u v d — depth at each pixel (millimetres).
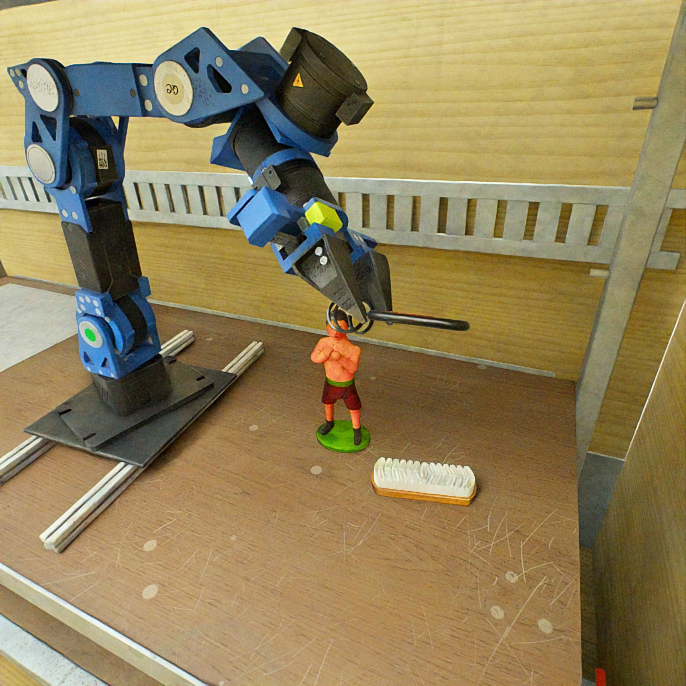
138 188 1093
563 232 744
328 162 858
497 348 893
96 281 496
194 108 335
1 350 831
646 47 596
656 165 489
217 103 325
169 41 878
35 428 585
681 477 604
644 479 752
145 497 508
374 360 752
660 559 623
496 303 850
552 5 616
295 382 703
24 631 718
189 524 474
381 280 338
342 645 364
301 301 1046
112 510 494
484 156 740
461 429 590
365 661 353
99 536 465
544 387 666
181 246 1124
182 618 388
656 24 582
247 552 442
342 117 321
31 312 982
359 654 357
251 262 1053
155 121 980
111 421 577
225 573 423
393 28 708
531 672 342
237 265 1076
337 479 522
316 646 364
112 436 551
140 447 545
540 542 439
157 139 1000
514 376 695
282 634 373
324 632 373
